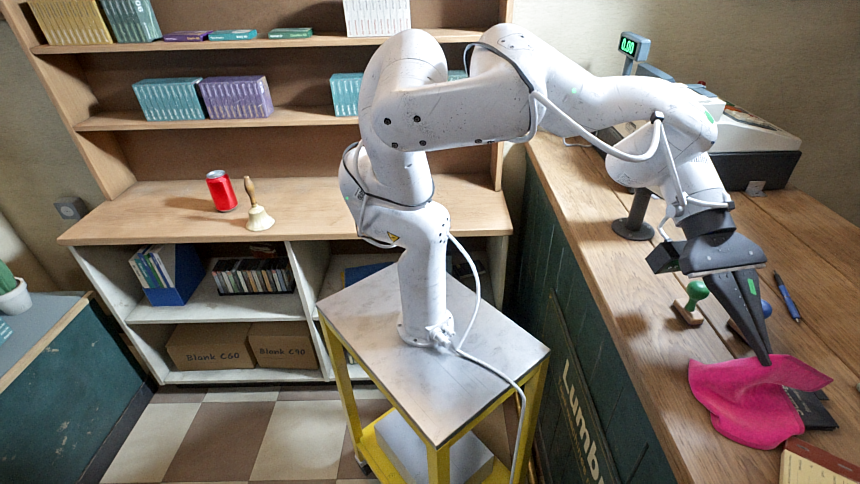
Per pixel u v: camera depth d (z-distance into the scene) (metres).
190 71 1.297
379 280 1.040
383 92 0.447
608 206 1.004
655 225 0.933
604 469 0.795
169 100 1.235
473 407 0.748
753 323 0.538
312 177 1.505
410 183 0.622
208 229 1.239
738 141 0.976
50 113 1.381
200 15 1.207
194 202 1.376
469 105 0.429
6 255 1.613
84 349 1.378
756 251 0.579
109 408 1.475
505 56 0.429
